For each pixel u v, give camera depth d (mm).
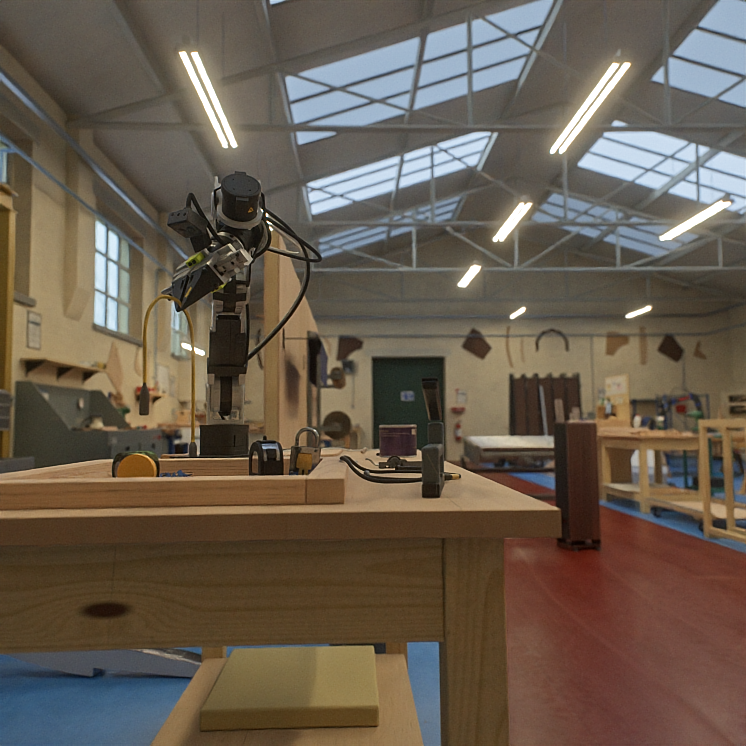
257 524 684
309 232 12481
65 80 6186
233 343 1371
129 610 734
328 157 9732
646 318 16630
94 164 6658
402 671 1973
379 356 16338
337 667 1874
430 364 16755
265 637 736
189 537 681
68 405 6428
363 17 6672
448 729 725
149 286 9034
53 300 6171
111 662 2482
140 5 5548
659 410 16471
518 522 692
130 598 735
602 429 7760
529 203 7515
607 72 4840
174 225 995
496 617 734
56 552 736
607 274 16680
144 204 8862
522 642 2824
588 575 4040
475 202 14694
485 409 16335
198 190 9428
